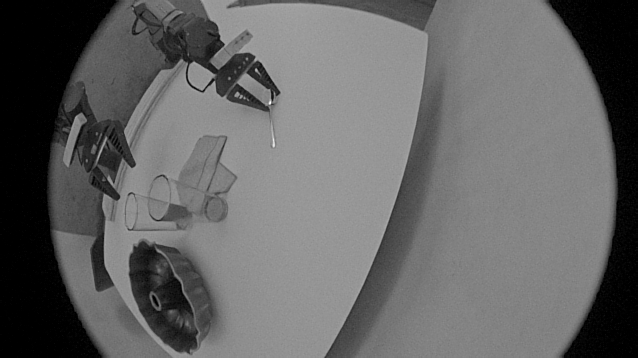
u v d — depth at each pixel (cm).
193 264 28.6
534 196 10.5
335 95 36.5
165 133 34.7
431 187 40.2
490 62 21.0
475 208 21.6
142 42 78.4
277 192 32.1
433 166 43.0
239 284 28.5
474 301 13.8
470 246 19.6
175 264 21.1
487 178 20.5
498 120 19.4
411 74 38.9
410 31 44.6
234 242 30.1
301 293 28.6
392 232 55.3
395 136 34.8
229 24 46.0
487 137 22.3
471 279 16.4
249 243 30.2
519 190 13.2
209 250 29.5
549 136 8.4
